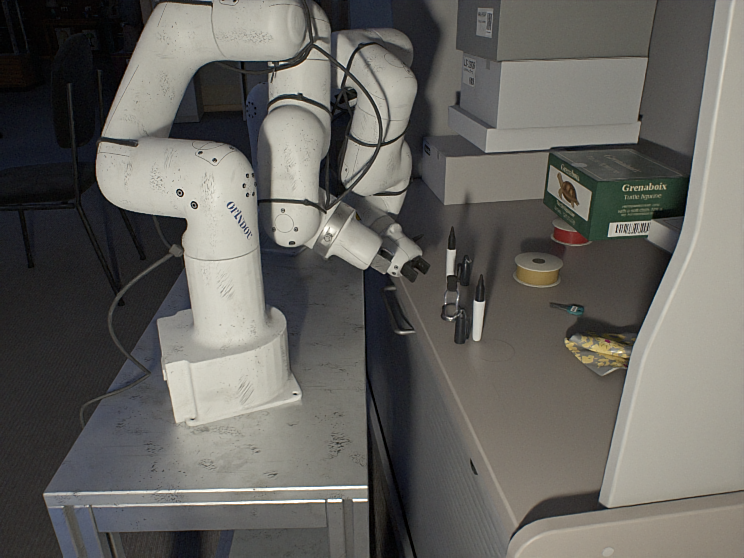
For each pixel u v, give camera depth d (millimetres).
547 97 1027
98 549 587
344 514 582
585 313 920
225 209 583
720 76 393
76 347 2142
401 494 1361
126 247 2990
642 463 533
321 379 714
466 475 796
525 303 952
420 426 1078
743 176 425
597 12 985
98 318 2333
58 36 11701
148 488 560
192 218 590
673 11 1051
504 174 1389
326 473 574
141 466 586
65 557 591
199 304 633
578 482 604
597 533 535
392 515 1354
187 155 579
